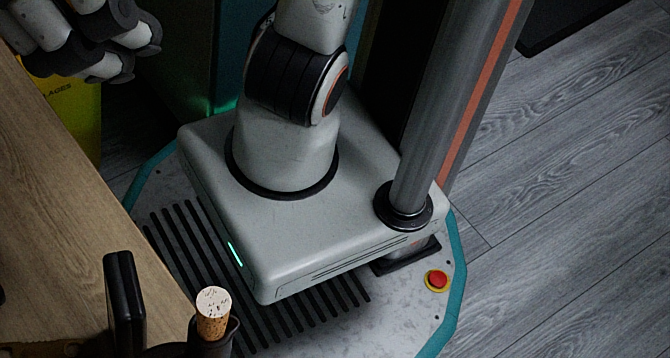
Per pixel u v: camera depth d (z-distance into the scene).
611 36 2.459
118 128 2.027
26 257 0.816
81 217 0.848
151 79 1.972
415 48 1.264
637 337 1.933
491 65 1.234
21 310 0.787
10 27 0.446
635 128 2.279
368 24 1.358
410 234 1.353
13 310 0.786
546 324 1.915
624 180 2.176
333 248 1.281
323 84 1.160
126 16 0.425
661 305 1.989
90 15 0.422
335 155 1.371
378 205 1.325
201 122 1.370
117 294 0.677
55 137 0.894
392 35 1.307
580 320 1.934
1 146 0.878
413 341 1.547
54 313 0.790
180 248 1.577
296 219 1.297
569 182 2.146
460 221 2.031
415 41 1.258
